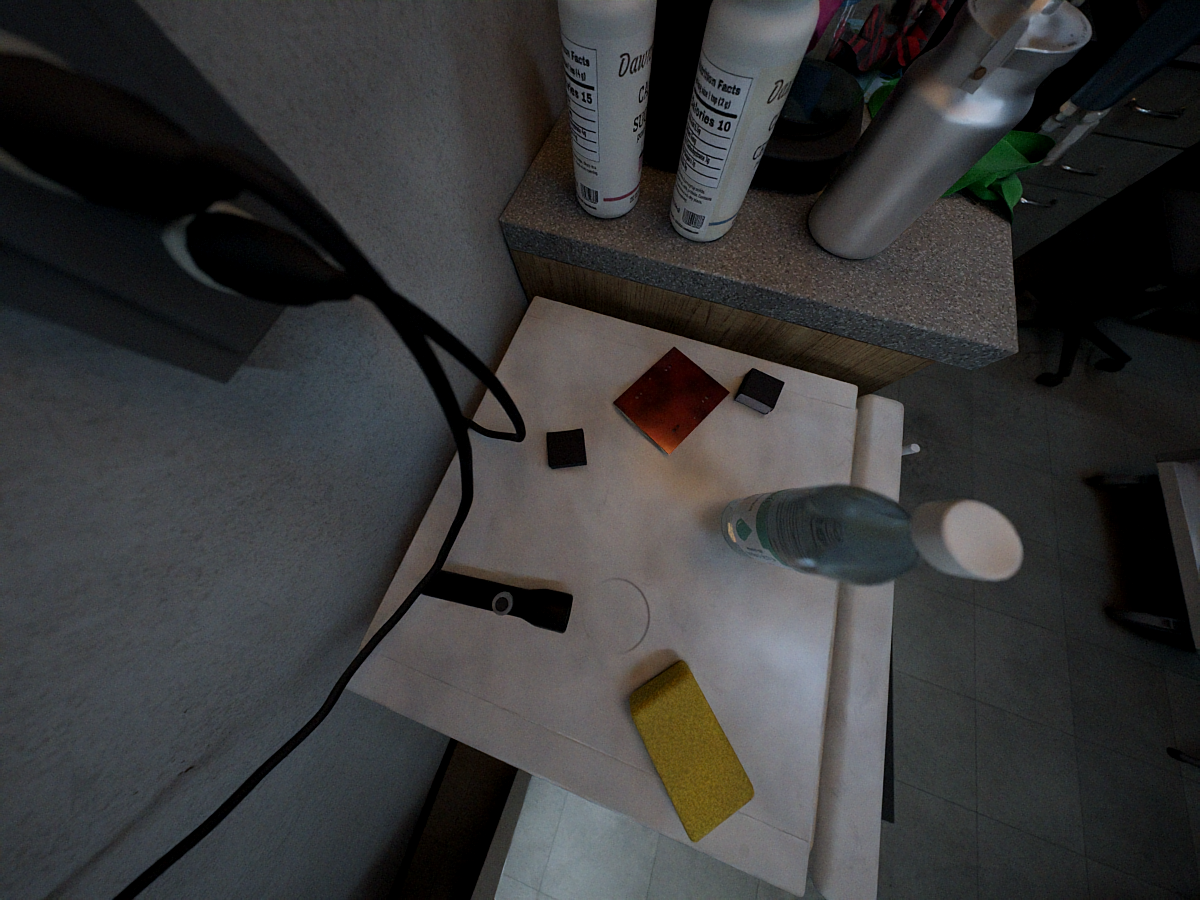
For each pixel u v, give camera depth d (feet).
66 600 0.478
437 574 0.938
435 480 1.325
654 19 0.733
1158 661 3.212
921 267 1.066
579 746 0.862
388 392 0.943
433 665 0.923
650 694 0.831
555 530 1.036
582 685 0.904
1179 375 4.189
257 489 0.683
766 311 1.142
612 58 0.738
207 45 0.445
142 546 0.539
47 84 0.219
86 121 0.226
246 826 0.939
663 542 1.021
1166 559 3.503
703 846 0.797
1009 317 1.002
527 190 1.197
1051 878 2.734
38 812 0.519
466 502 0.729
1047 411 4.051
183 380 0.525
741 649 0.928
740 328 1.269
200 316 0.384
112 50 0.281
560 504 1.061
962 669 3.207
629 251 1.101
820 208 1.042
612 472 1.093
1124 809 2.867
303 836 1.218
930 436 3.964
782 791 0.829
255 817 0.961
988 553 0.373
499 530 1.037
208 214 0.351
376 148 0.699
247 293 0.379
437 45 0.758
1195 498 3.111
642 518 1.045
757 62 0.664
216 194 0.260
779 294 1.056
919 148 0.770
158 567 0.568
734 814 0.816
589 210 1.124
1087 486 3.756
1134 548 3.541
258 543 0.720
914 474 3.820
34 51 0.246
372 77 0.650
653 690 0.840
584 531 1.034
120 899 0.545
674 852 2.808
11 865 0.509
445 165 0.886
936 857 2.782
